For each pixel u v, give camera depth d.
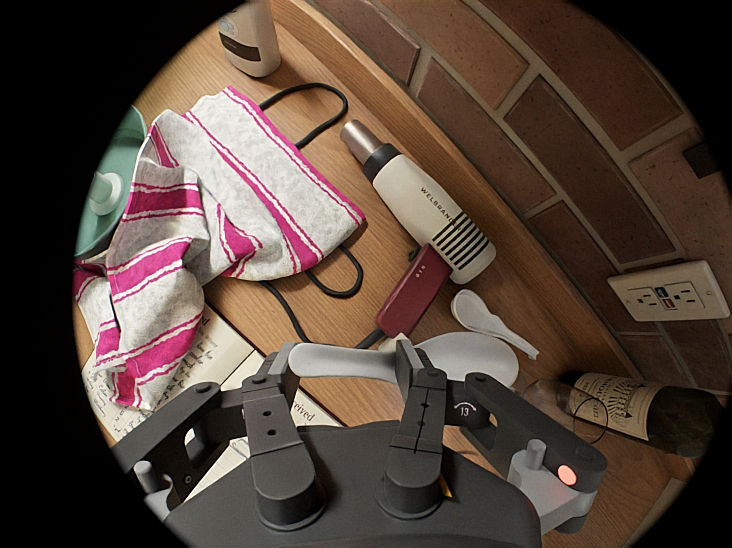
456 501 0.060
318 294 0.371
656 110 0.175
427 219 0.347
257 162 0.357
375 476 0.067
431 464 0.061
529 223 0.371
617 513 0.445
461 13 0.224
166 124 0.306
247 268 0.333
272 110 0.380
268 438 0.068
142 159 0.251
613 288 0.323
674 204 0.212
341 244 0.378
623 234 0.273
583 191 0.275
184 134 0.330
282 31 0.395
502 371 0.196
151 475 0.058
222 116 0.343
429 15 0.247
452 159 0.360
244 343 0.337
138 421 0.296
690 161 0.174
